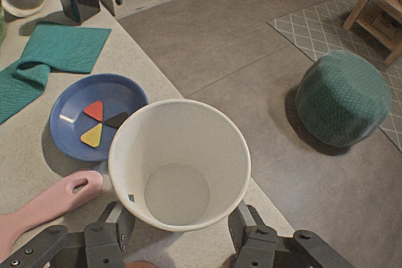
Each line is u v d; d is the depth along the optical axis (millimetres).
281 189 1058
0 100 239
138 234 194
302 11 1788
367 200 1059
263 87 1333
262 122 1220
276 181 1075
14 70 261
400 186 1110
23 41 292
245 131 1185
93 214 198
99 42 292
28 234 181
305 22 1708
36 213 179
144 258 185
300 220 995
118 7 1535
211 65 1375
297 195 1050
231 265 176
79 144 220
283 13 1740
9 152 215
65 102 227
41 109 242
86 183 210
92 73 270
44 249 78
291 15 1731
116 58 284
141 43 1420
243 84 1328
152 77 274
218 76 1339
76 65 270
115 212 115
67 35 291
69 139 217
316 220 998
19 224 173
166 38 1458
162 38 1455
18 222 173
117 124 233
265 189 1053
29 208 180
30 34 299
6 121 231
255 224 109
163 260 186
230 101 1263
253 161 1113
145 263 138
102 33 300
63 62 269
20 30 303
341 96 921
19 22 312
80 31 300
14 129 227
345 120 953
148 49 1398
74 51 281
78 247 90
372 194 1077
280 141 1176
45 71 254
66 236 90
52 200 186
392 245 951
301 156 1147
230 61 1406
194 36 1488
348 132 995
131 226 133
